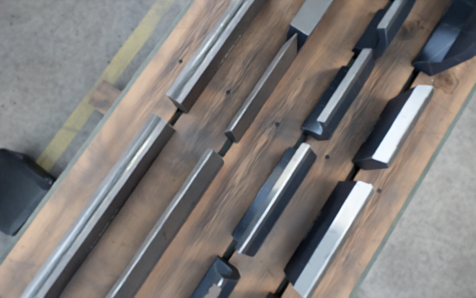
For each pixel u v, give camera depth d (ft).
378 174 1.655
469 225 4.368
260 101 1.513
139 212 1.634
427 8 1.775
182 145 1.679
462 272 4.287
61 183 1.655
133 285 1.256
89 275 1.595
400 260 4.311
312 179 1.653
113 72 4.672
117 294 1.153
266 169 1.661
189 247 1.611
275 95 1.713
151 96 1.715
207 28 1.764
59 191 1.650
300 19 1.437
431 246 4.333
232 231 1.620
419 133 1.683
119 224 1.627
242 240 1.328
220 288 1.286
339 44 1.749
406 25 1.763
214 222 1.626
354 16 1.771
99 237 1.600
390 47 1.746
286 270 1.544
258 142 1.680
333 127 1.457
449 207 4.401
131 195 1.646
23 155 4.384
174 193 1.646
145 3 4.815
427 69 1.684
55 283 1.402
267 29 1.762
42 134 4.556
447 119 1.692
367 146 1.566
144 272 1.287
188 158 1.670
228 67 1.735
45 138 4.549
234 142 1.680
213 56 1.503
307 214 1.630
